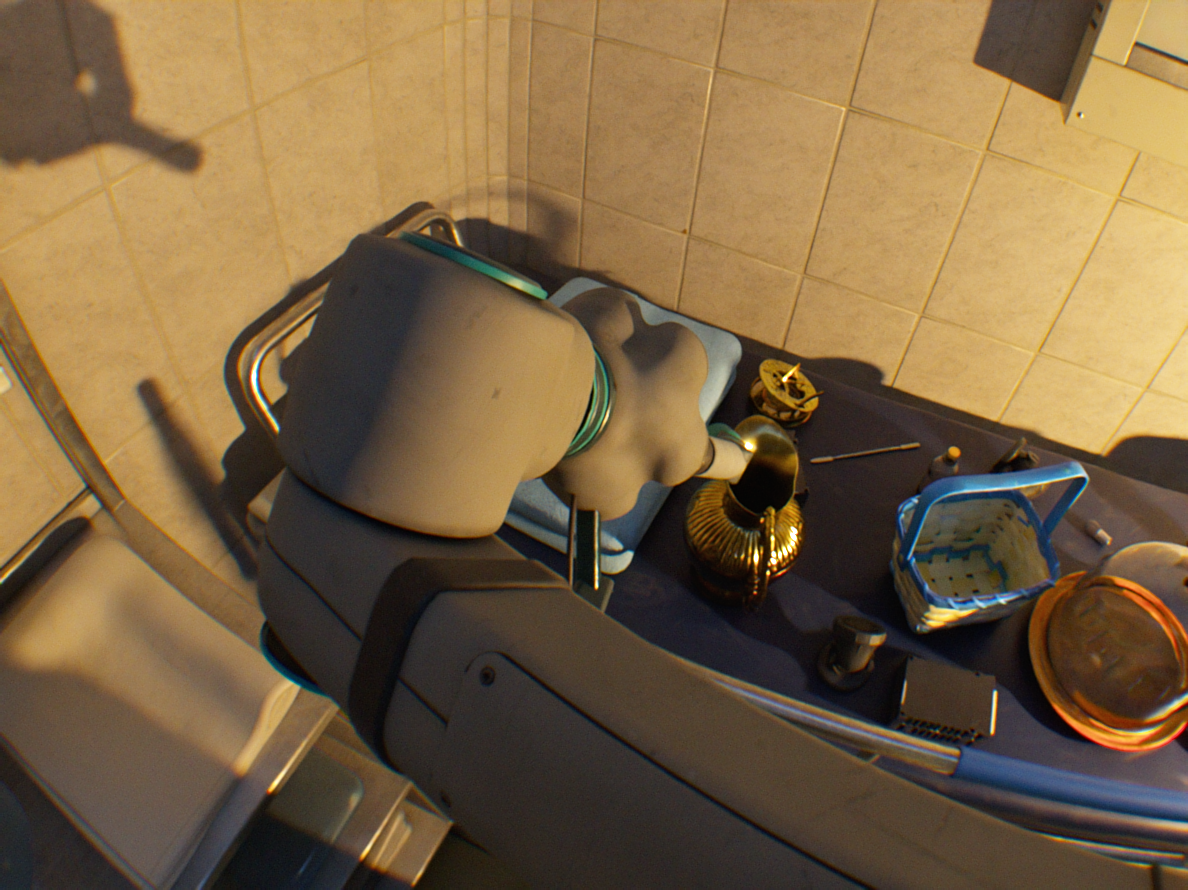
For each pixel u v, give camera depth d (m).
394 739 0.137
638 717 0.128
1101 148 0.887
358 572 0.159
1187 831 0.541
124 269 0.590
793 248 1.128
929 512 0.807
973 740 0.624
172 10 0.563
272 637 0.186
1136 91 0.759
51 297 0.506
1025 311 1.047
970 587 0.807
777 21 0.953
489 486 0.193
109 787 0.365
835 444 0.982
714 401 0.924
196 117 0.636
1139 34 0.736
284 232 0.822
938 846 0.104
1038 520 0.768
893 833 0.106
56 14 0.440
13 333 0.447
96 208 0.540
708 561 0.675
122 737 0.407
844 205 1.061
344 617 0.155
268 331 0.791
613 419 0.306
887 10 0.896
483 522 0.194
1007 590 0.788
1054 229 0.967
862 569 0.817
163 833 0.354
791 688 0.675
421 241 0.199
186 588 0.555
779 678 0.683
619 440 0.312
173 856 0.343
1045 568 0.732
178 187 0.638
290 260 0.846
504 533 0.771
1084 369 1.063
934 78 0.921
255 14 0.669
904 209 1.032
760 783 0.115
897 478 0.945
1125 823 0.557
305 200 0.844
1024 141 0.921
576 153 1.174
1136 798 0.410
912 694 0.650
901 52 0.918
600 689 0.134
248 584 0.881
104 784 0.364
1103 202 0.922
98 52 0.496
